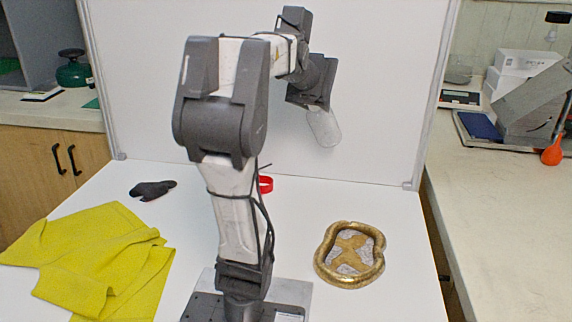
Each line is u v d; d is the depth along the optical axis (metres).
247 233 0.534
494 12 1.638
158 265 0.784
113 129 1.126
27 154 1.520
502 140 1.222
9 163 1.555
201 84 0.421
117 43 1.008
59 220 0.907
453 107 1.487
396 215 0.953
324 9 0.886
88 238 0.855
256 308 0.621
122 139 1.146
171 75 1.025
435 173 1.098
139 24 0.974
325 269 0.761
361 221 0.930
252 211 0.492
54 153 1.458
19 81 1.646
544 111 1.204
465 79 1.590
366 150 1.033
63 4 1.722
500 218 0.922
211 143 0.426
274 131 1.052
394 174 1.052
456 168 1.125
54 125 1.406
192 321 0.645
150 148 1.145
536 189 1.036
